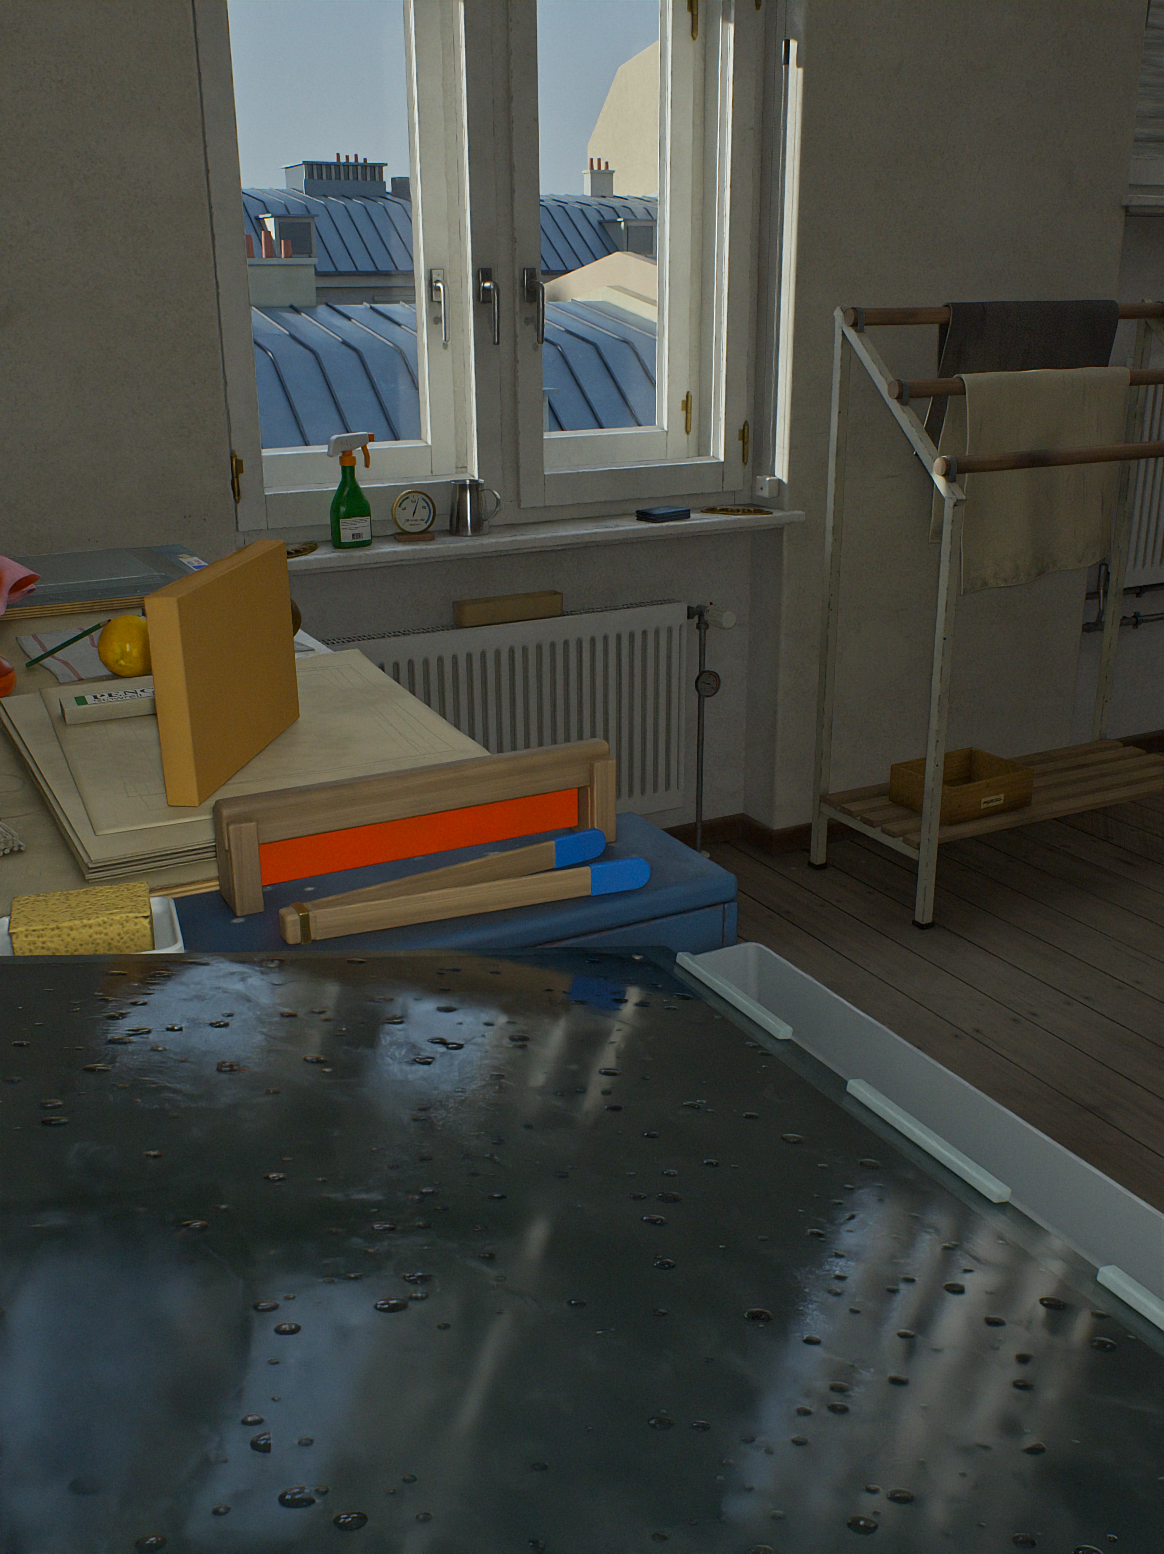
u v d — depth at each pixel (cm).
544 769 122.1
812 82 308.9
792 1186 80.9
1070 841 370.0
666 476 333.9
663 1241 72.9
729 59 313.6
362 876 119.0
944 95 325.0
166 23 249.1
